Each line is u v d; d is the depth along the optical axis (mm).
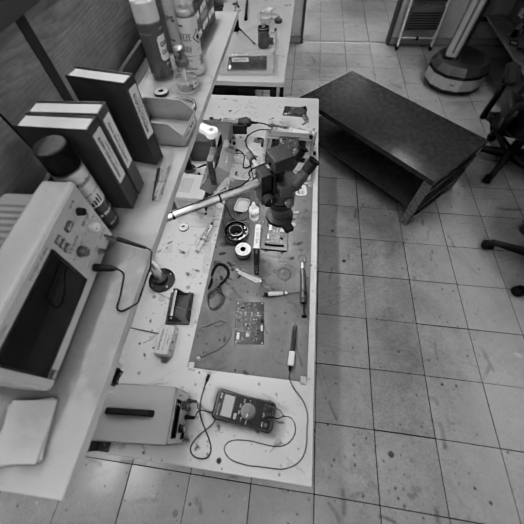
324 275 1968
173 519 1346
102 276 536
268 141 1403
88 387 438
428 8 3172
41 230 403
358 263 2006
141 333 1009
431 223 2158
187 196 1199
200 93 836
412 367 1646
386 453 1444
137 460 1467
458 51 2793
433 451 1442
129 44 932
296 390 898
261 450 821
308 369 929
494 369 1626
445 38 3450
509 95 2148
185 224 1238
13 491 377
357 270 1978
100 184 563
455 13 3254
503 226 2121
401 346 1708
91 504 1385
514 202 2231
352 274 1966
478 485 1370
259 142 1505
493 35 3379
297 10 3401
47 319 410
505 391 1567
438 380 1607
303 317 1007
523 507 1326
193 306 1054
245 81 1783
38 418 414
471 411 1525
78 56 721
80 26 720
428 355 1677
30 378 386
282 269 1117
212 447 829
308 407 873
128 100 553
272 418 825
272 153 809
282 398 888
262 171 839
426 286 1899
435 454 1435
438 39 3461
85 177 489
